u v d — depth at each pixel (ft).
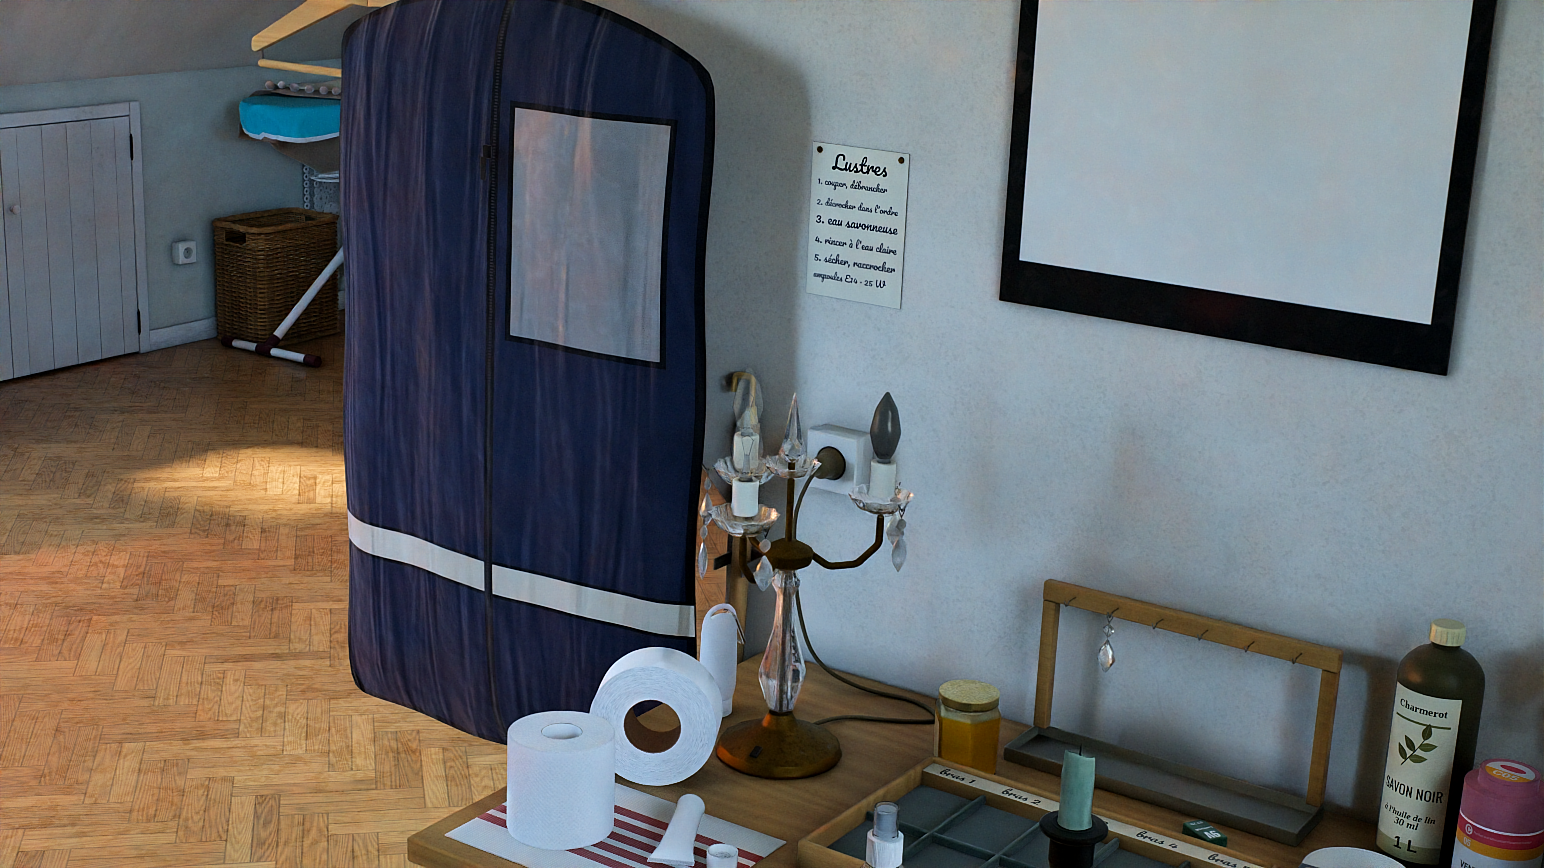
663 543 8.254
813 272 8.041
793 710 7.918
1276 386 7.091
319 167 23.858
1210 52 6.946
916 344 7.855
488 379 8.488
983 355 7.703
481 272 8.397
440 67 8.327
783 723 7.450
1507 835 6.394
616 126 7.903
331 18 23.445
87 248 21.813
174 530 17.072
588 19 7.965
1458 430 6.774
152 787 12.523
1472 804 6.452
